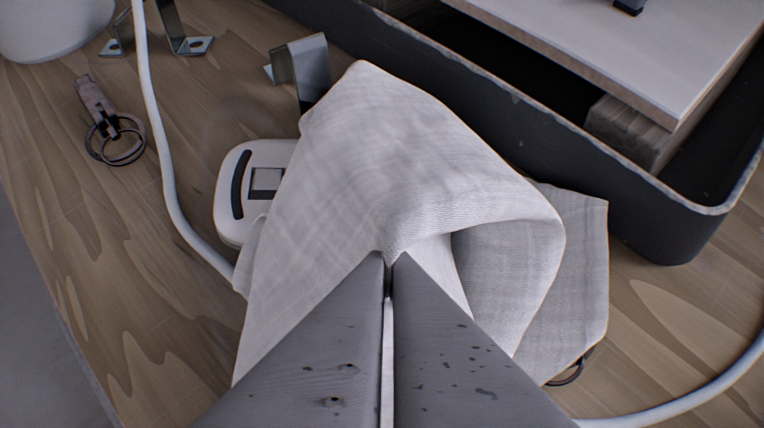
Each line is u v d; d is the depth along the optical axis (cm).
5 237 54.1
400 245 14.4
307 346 9.1
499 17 25.6
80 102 30.7
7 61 34.3
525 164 25.7
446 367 8.4
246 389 7.6
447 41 33.0
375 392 7.9
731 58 24.1
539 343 19.1
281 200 19.0
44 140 28.6
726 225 24.3
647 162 21.6
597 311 18.5
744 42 25.3
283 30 34.9
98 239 24.0
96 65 33.1
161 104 30.2
